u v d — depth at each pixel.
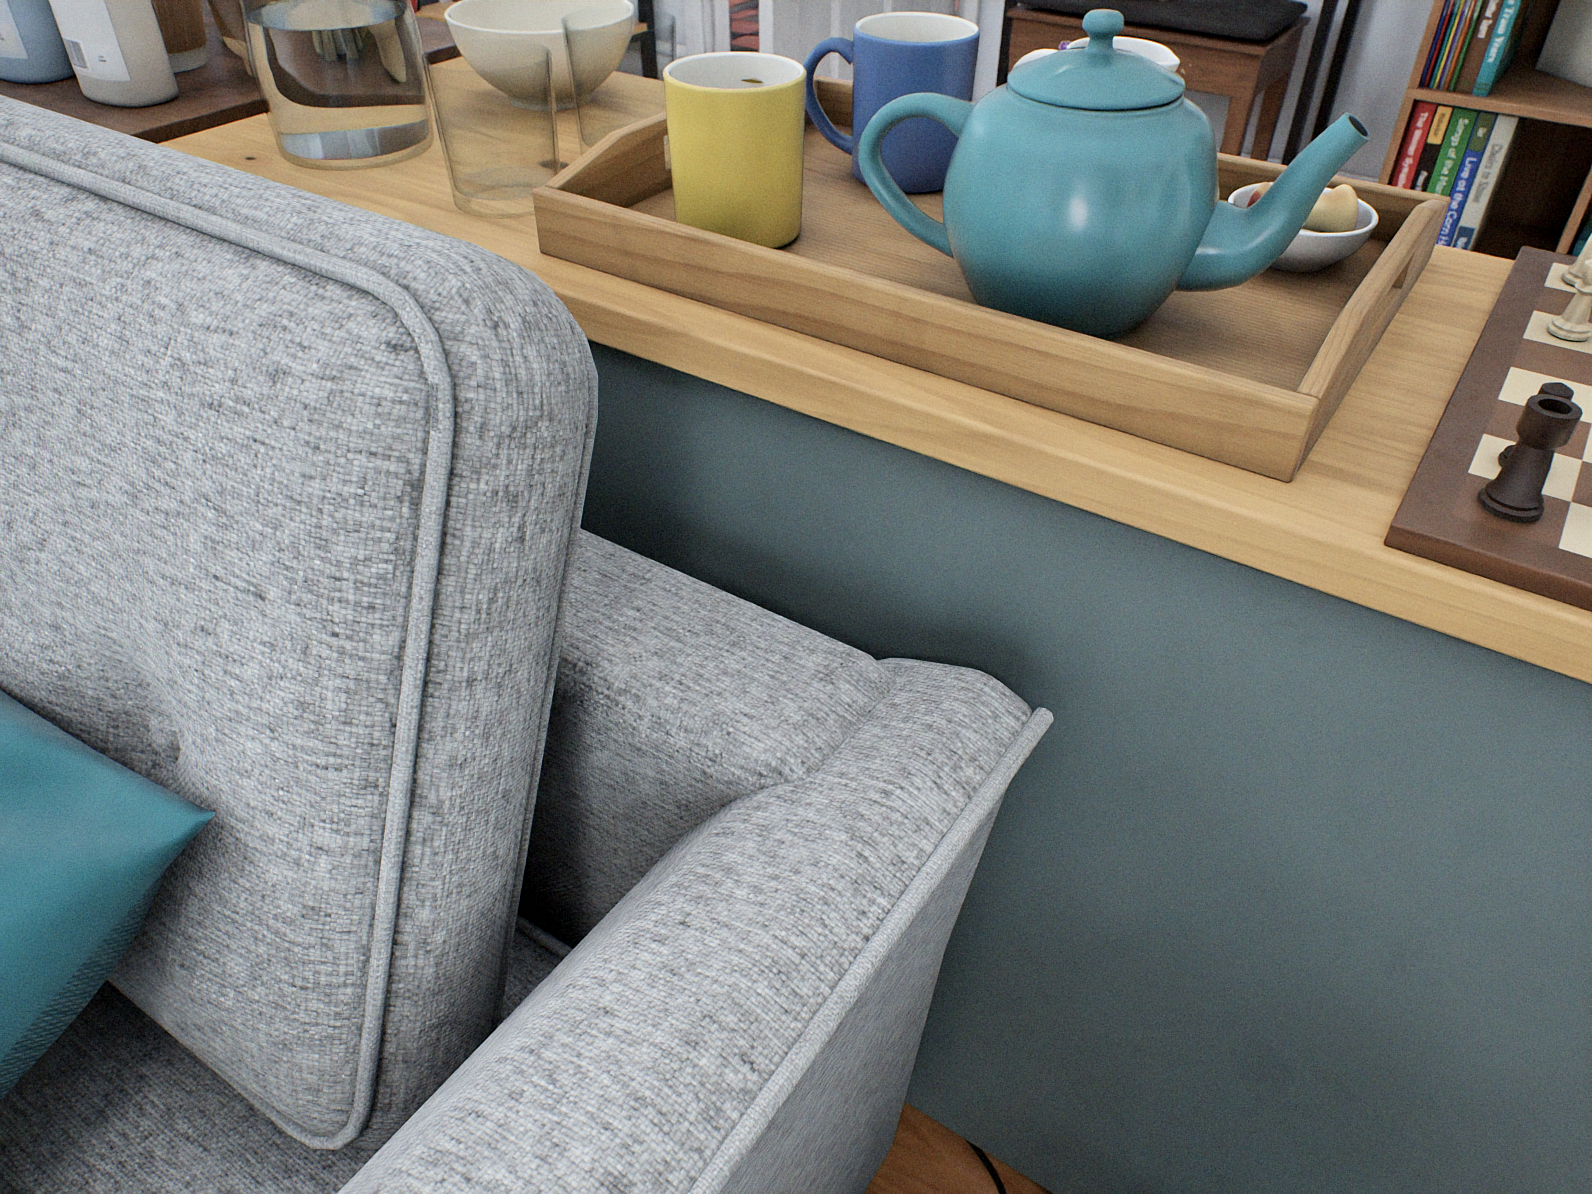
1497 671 0.504
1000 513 0.610
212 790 0.520
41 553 0.545
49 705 0.570
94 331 0.499
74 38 0.924
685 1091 0.429
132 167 0.532
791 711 0.587
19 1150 0.612
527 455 0.464
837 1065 0.569
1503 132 2.187
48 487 0.536
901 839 0.526
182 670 0.506
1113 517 0.551
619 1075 0.435
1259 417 0.519
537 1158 0.412
